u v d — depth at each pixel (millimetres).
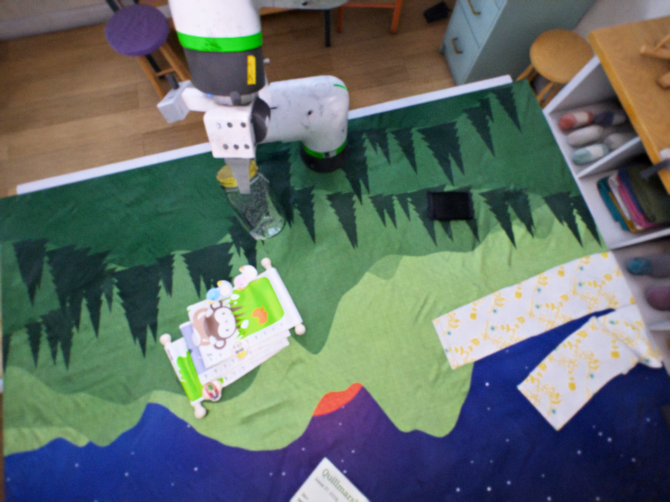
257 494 722
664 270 1213
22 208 878
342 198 895
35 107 1884
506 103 974
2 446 1461
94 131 1850
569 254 863
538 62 1440
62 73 1942
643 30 1060
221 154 434
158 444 744
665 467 744
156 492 721
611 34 1055
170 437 748
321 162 872
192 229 869
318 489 721
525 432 758
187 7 328
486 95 980
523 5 1400
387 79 1956
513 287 838
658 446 754
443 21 2066
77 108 1885
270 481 729
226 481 728
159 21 1447
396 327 813
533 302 829
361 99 1920
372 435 753
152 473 730
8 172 1784
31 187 896
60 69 1949
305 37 2025
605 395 780
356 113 964
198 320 795
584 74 1232
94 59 1969
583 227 882
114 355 790
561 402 773
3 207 878
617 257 1295
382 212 886
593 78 1257
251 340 788
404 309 824
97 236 862
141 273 839
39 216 873
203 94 432
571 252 865
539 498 726
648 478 738
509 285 841
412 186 906
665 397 780
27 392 768
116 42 1418
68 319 809
